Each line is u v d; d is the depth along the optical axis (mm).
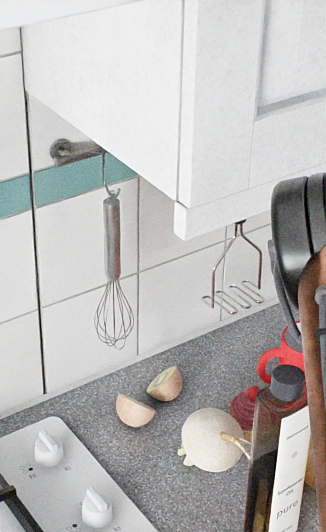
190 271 1420
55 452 1242
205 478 1250
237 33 833
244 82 865
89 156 1170
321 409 606
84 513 1168
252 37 845
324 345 609
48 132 1160
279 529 1137
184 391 1387
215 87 848
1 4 560
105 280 1331
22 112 1126
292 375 1034
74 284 1301
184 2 811
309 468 1237
